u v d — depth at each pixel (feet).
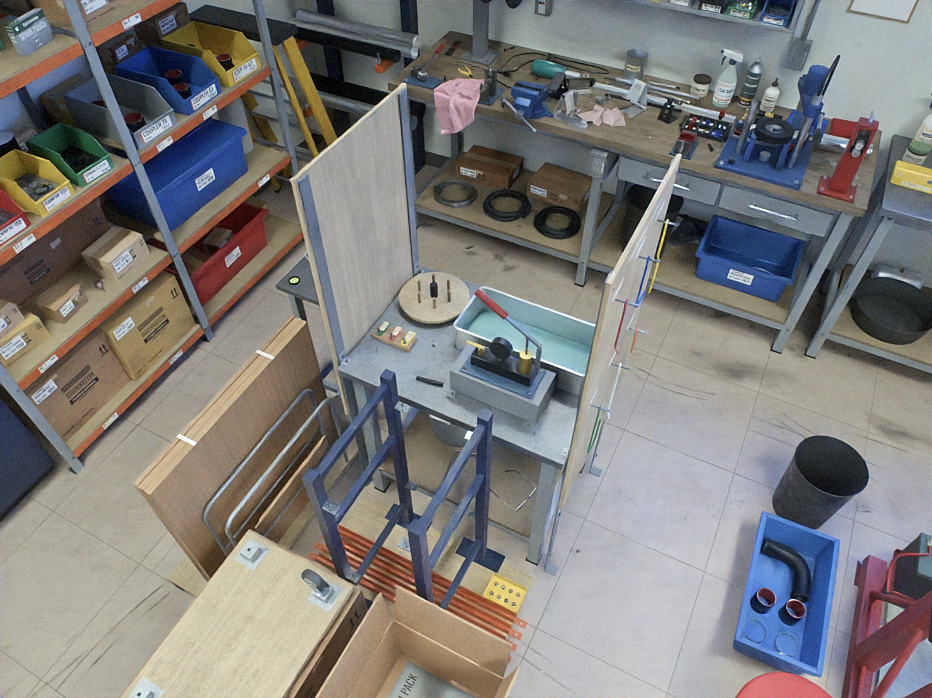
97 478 9.436
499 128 12.850
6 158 7.841
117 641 7.983
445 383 7.143
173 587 8.415
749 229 11.047
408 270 8.097
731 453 9.628
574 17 10.712
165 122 8.782
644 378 10.528
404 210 7.451
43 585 8.430
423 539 5.598
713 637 7.971
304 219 5.828
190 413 10.157
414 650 7.129
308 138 11.620
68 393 9.101
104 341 9.355
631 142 9.500
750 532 8.837
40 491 9.304
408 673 7.266
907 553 7.719
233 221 12.123
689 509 9.064
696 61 10.300
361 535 8.563
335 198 6.143
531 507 8.379
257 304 11.651
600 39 10.763
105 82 7.749
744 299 10.711
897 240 10.725
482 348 6.704
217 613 6.569
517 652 7.886
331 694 5.864
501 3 11.115
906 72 9.070
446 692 7.138
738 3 9.136
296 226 12.393
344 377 7.334
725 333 11.129
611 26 10.538
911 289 10.459
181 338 10.604
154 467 6.602
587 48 10.966
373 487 9.322
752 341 11.011
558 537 8.822
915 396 10.256
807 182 8.871
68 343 8.597
